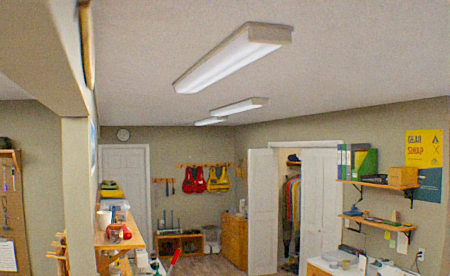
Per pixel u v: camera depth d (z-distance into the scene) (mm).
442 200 2560
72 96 912
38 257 2552
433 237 2621
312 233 4582
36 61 507
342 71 1841
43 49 445
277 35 1106
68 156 1516
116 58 1516
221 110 3672
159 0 899
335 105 3562
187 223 6958
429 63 1526
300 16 1028
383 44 1277
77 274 1506
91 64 894
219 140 7188
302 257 4785
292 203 5619
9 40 386
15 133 2532
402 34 1128
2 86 1971
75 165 1525
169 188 6872
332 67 1749
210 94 2748
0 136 2323
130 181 6745
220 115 4000
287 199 5704
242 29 1124
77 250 1513
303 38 1261
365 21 1033
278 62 1665
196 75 1725
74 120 1528
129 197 6730
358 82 2167
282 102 3316
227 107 3500
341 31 1155
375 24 1052
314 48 1396
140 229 6773
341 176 3557
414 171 2820
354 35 1190
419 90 2396
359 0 869
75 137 1528
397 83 2145
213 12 1005
